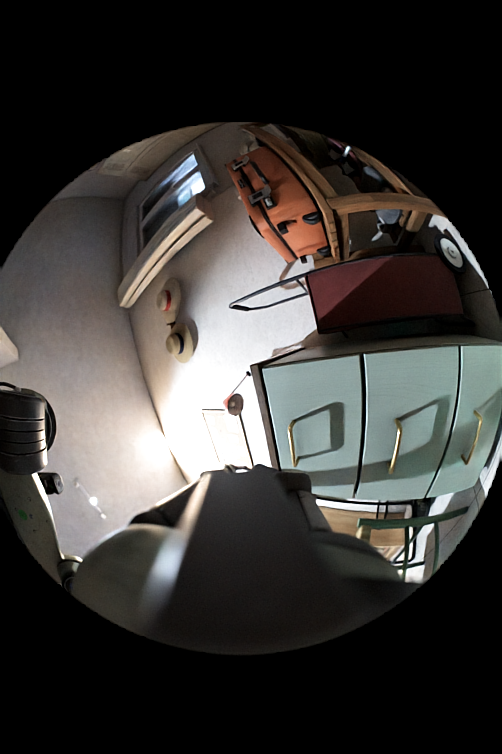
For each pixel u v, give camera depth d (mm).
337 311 399
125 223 1394
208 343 1176
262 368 373
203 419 1479
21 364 728
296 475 88
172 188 798
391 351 214
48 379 1030
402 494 242
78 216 757
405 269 239
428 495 193
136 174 665
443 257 123
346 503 917
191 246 972
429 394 184
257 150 176
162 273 1231
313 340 774
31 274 571
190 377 1419
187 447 1899
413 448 219
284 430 389
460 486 119
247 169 250
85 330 1377
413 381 200
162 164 675
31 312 747
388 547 508
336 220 270
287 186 243
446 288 170
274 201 284
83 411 1360
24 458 85
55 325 1054
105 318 1572
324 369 294
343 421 300
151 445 2023
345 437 306
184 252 1025
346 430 301
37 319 840
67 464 1101
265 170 232
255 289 850
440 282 177
